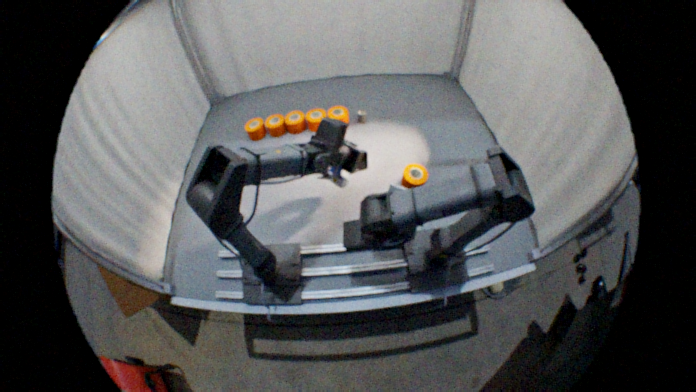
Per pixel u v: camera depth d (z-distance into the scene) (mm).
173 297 644
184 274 686
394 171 850
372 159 881
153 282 576
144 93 580
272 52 995
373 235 442
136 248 560
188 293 652
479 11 697
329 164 589
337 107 952
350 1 790
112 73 345
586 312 481
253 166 359
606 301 329
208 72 1014
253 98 1139
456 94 1082
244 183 358
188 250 732
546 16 305
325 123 542
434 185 350
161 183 747
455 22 860
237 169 313
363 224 398
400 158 878
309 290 661
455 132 940
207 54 908
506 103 781
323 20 873
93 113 306
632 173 137
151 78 600
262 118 1043
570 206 494
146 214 640
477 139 918
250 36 890
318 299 647
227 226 350
